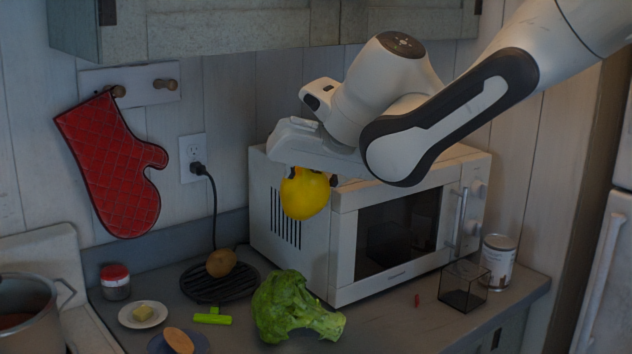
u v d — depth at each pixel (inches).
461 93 24.12
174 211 50.35
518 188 50.84
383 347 39.85
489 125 52.03
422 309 44.65
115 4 29.23
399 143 26.39
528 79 22.69
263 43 36.21
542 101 47.21
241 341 40.16
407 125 25.97
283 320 37.50
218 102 49.97
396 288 47.74
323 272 43.95
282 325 37.97
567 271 49.50
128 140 41.10
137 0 30.00
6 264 38.86
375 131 27.05
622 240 41.64
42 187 41.84
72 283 42.81
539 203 49.33
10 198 40.40
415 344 40.20
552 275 49.57
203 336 39.68
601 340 44.53
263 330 38.76
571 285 51.43
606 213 42.44
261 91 52.59
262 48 36.28
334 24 39.50
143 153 42.04
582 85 43.74
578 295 53.81
